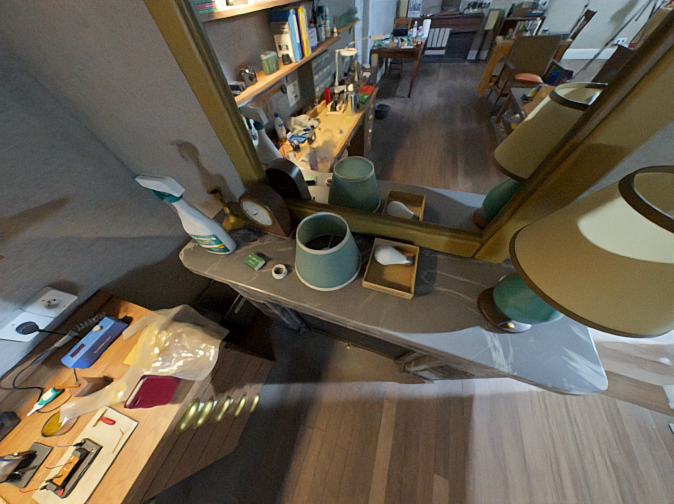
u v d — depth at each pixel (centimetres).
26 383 68.0
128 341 74.1
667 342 126.8
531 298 35.4
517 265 30.8
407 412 114.9
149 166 77.4
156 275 103.7
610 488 94.0
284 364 133.6
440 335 44.3
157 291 106.0
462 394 118.1
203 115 50.1
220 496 100.5
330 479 101.5
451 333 44.4
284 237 62.6
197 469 79.8
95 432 58.3
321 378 127.5
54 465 55.3
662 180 24.2
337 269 48.1
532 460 100.8
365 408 117.2
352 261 50.6
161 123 57.0
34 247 65.7
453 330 44.8
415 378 121.8
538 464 99.9
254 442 111.6
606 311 23.7
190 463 75.1
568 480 96.2
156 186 42.9
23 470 52.6
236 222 68.4
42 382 67.8
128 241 89.2
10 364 66.5
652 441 101.9
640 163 30.7
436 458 103.4
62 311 72.5
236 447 110.9
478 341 43.1
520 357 40.9
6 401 65.2
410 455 104.7
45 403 64.2
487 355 41.5
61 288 73.4
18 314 64.0
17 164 59.4
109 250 83.7
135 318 79.3
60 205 68.8
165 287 109.5
